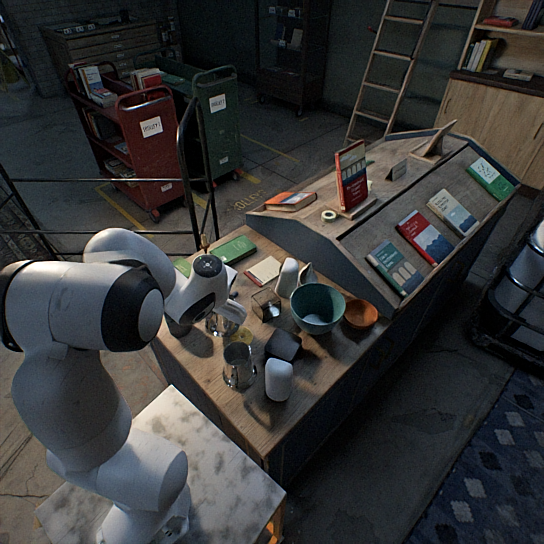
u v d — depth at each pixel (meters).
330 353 1.140
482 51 2.972
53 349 0.412
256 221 1.548
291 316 1.249
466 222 1.501
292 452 1.219
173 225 2.976
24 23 4.650
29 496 1.573
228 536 0.795
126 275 0.424
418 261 1.359
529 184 3.113
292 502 1.543
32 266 0.433
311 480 1.603
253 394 1.045
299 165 3.678
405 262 1.301
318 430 1.360
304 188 1.783
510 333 1.926
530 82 2.865
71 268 0.426
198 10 5.556
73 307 0.396
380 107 4.168
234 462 0.904
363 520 1.494
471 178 1.701
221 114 2.885
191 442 0.940
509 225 2.909
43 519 0.823
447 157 1.704
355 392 1.495
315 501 1.545
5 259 2.697
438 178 1.629
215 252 1.453
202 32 5.746
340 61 4.241
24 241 2.849
